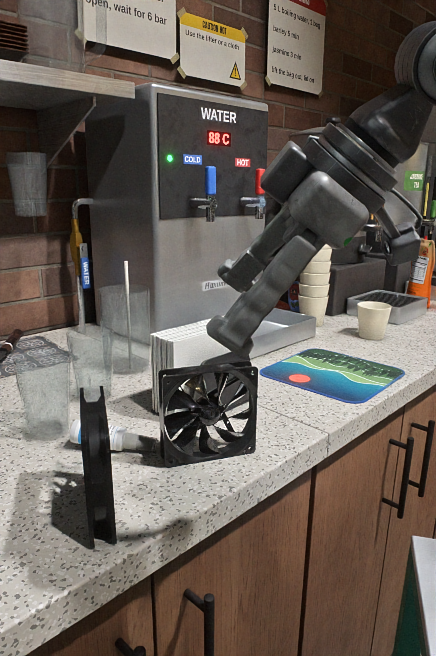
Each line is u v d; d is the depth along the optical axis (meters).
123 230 1.032
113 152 1.004
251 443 0.632
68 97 0.888
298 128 1.698
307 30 1.591
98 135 1.031
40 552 0.457
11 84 0.770
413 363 0.965
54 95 0.868
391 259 0.388
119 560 0.450
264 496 0.602
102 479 0.444
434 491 1.180
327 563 0.823
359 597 0.967
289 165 0.333
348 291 1.336
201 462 0.612
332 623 0.896
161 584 0.528
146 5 1.162
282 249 0.334
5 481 0.567
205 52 1.316
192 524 0.513
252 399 0.620
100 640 0.479
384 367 0.937
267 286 0.333
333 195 0.314
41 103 0.952
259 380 0.874
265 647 0.729
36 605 0.398
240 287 0.447
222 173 1.046
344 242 0.328
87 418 0.466
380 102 0.318
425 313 1.354
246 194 1.112
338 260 1.339
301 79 1.620
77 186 1.161
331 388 0.837
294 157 0.331
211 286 1.097
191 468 0.599
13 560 0.446
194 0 1.285
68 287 1.199
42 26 1.027
